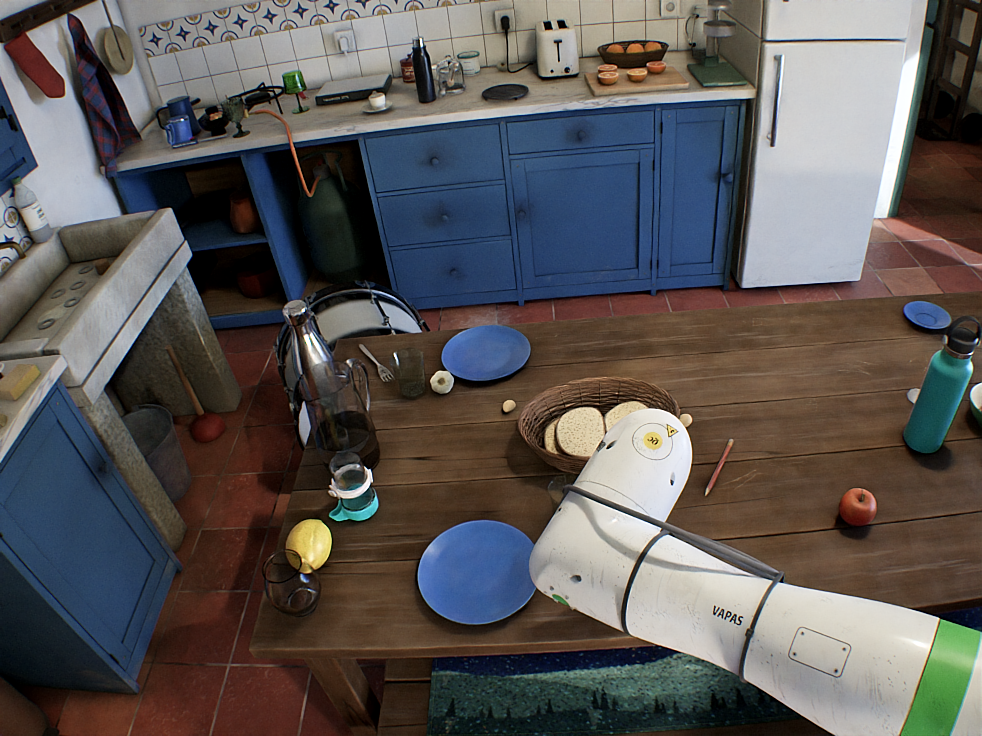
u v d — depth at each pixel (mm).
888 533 1056
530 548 1107
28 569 1419
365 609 1069
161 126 2640
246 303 3153
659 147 2547
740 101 2419
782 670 520
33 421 1491
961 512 1063
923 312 1477
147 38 2790
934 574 984
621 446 712
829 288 2892
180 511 2300
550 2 2723
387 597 1083
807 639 513
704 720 1158
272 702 1729
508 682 1262
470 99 2557
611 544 639
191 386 2473
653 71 2499
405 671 1302
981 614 1219
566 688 1240
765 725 1134
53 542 1523
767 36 2209
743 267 2820
